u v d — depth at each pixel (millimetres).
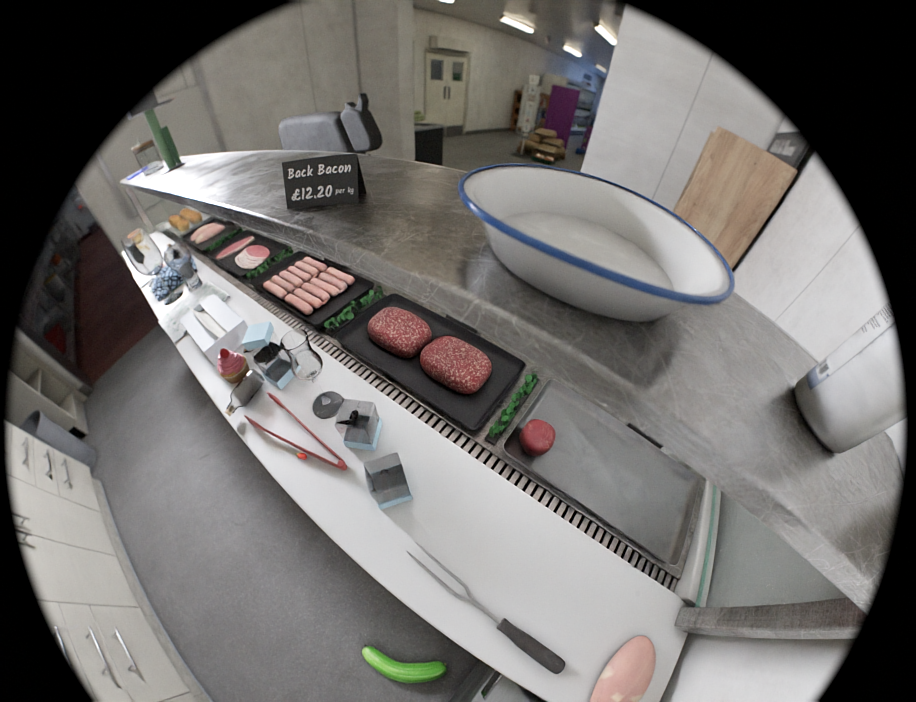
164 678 681
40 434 874
